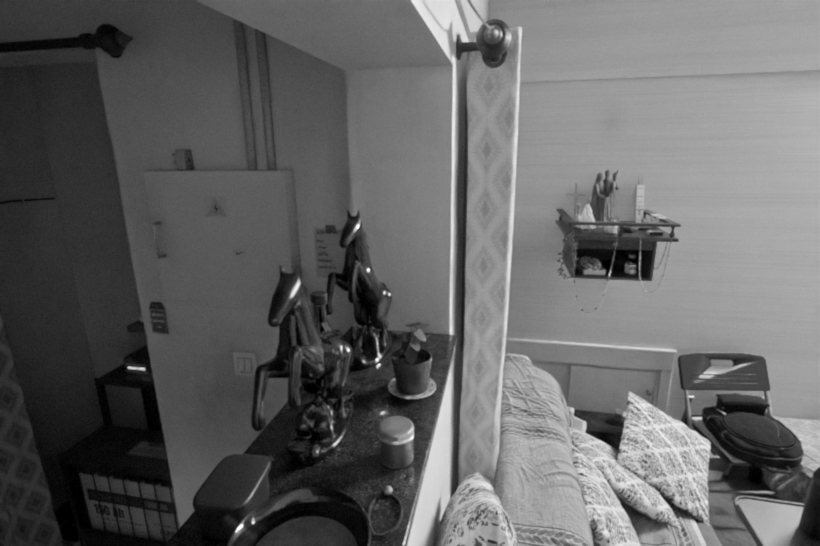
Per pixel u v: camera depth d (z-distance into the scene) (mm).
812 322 2289
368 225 1133
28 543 1757
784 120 2092
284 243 1271
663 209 2296
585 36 2159
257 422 576
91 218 2184
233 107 1262
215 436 1591
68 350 2287
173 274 1376
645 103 2191
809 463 2043
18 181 2017
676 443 1846
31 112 2060
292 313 617
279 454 716
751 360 2280
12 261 2007
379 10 590
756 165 2162
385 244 1137
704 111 2149
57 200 2198
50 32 1318
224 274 1338
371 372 972
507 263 1215
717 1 2018
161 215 1331
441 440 1081
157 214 1333
